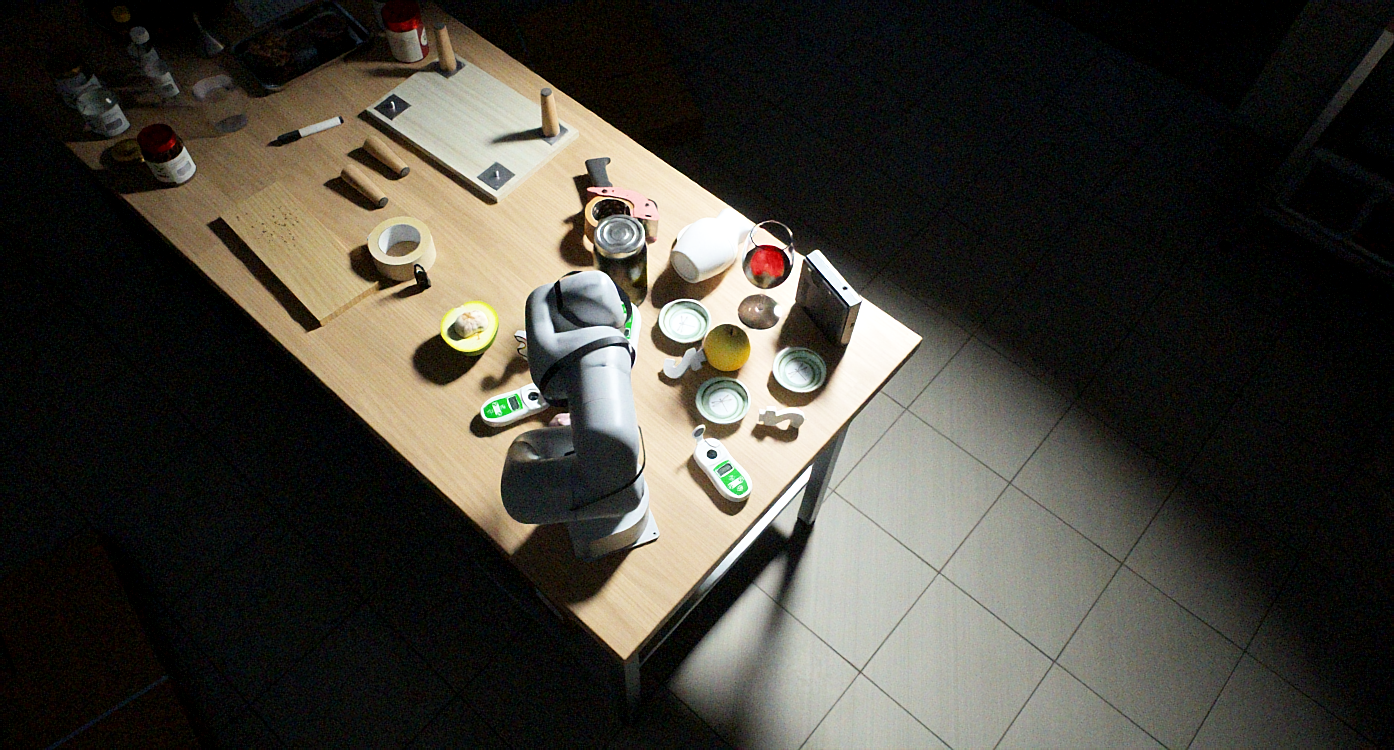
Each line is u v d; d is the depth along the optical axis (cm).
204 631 237.5
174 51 218.6
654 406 175.5
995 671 238.7
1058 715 233.7
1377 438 275.8
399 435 170.9
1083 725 232.7
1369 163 300.6
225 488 257.0
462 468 168.0
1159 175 325.2
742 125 331.1
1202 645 243.6
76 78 208.9
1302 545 258.3
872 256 303.8
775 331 184.7
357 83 215.2
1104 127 336.0
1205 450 272.1
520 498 119.4
